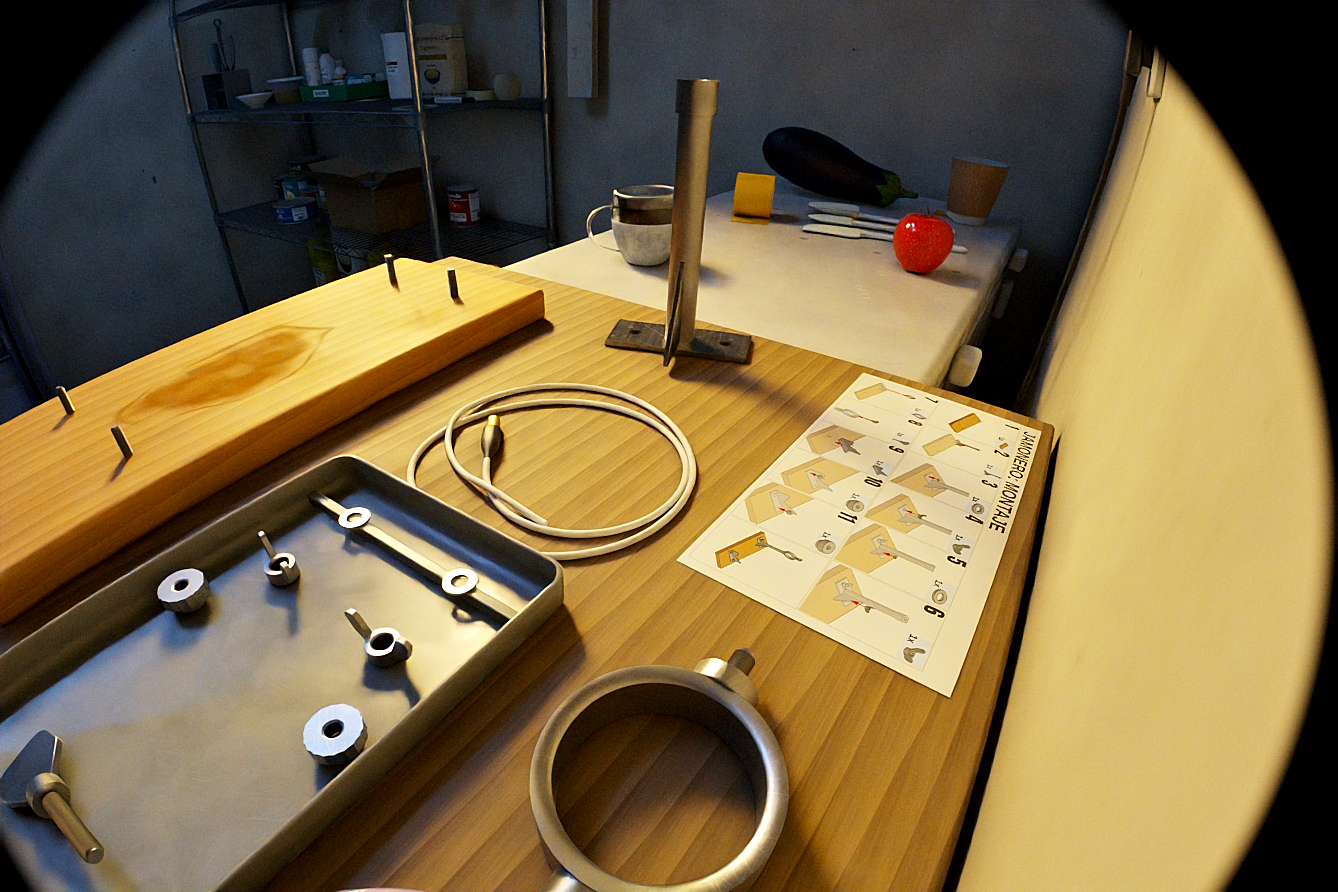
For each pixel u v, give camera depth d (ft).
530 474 1.222
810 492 1.193
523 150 6.011
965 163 3.290
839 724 0.800
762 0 4.112
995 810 0.659
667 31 4.613
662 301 2.258
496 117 5.970
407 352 1.449
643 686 0.758
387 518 1.092
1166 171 1.084
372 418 1.379
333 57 6.732
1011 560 1.054
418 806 0.701
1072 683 0.604
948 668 0.869
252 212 7.185
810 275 2.551
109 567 0.986
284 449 1.245
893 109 4.057
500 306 1.681
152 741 0.731
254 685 0.809
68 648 0.821
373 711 0.787
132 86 5.793
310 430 1.285
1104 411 1.007
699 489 1.196
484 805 0.706
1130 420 0.800
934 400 1.504
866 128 4.228
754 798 0.720
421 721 0.737
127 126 5.975
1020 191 3.878
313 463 1.237
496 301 1.709
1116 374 1.015
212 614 0.903
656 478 1.221
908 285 2.510
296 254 8.456
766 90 4.467
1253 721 0.264
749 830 0.689
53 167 5.471
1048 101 3.488
